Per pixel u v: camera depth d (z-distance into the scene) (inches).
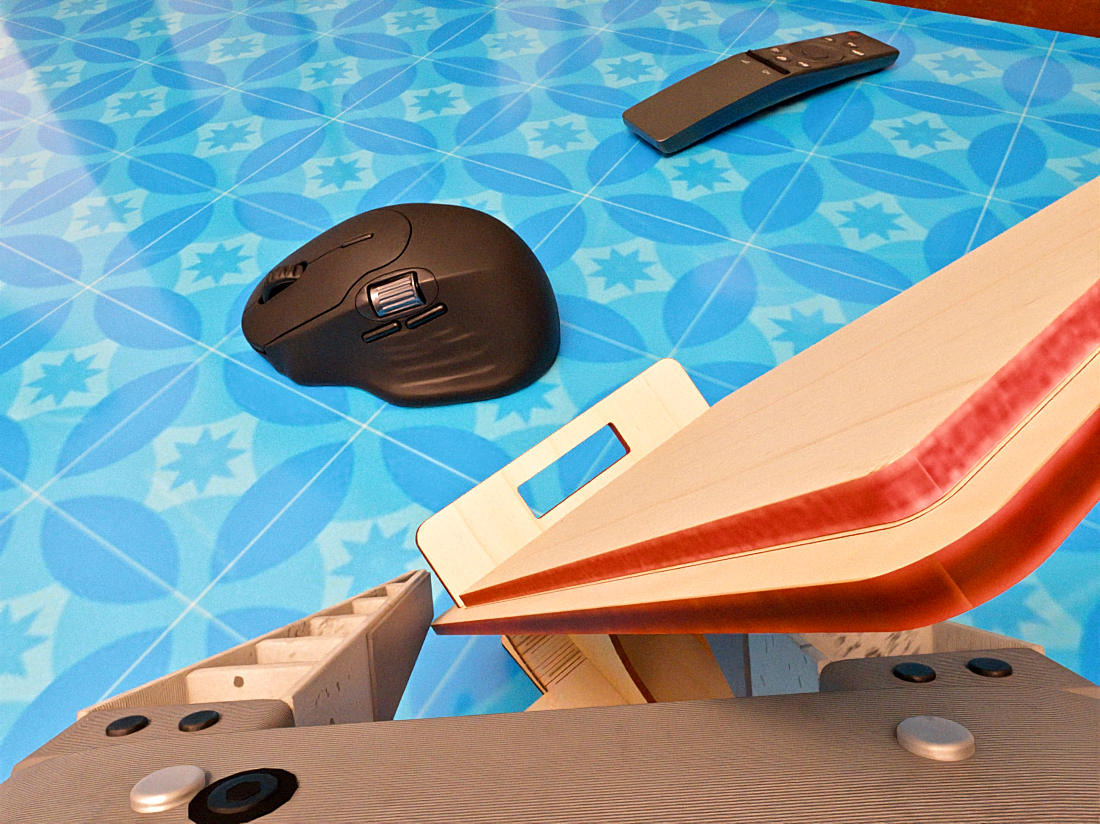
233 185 15.32
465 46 18.87
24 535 10.04
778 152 14.95
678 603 2.17
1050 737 2.42
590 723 2.72
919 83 16.39
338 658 4.48
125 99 18.07
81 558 9.76
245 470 10.54
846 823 2.02
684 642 8.31
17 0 22.68
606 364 11.46
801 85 15.62
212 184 15.39
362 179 15.19
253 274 13.39
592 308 12.30
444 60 18.43
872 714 2.63
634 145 15.43
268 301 11.44
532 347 10.95
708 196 14.13
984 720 2.54
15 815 2.46
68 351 12.36
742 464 2.82
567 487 10.04
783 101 16.23
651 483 4.39
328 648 4.93
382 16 20.36
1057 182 13.78
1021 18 20.72
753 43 18.07
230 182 15.40
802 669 3.90
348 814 2.25
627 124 15.32
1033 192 13.63
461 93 17.29
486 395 10.99
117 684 8.63
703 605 2.04
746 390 6.39
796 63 15.65
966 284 3.38
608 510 4.59
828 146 14.99
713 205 13.94
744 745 2.48
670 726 2.65
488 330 10.74
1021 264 2.86
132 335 12.52
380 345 10.81
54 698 8.57
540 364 11.13
